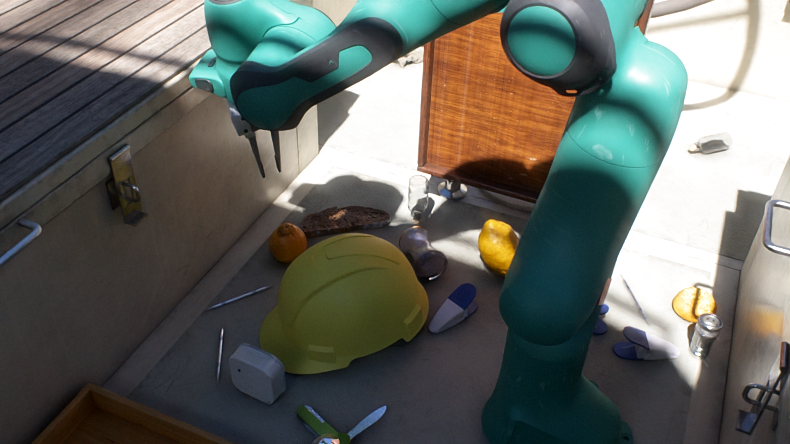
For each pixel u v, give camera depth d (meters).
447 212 1.575
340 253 1.208
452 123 1.445
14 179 0.923
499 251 1.374
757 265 1.290
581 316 0.878
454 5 0.807
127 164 1.082
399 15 0.831
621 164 0.797
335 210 1.545
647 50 0.762
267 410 1.181
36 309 1.024
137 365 1.242
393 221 1.547
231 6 0.960
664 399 1.221
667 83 0.750
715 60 1.990
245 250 1.467
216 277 1.407
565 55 0.706
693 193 1.653
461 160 1.486
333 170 1.678
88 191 1.055
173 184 1.239
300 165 1.659
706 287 1.426
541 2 0.696
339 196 1.606
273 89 0.920
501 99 1.374
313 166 1.689
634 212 0.856
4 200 0.904
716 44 1.966
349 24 0.850
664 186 1.670
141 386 1.208
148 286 1.252
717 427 1.184
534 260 0.879
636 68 0.752
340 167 1.687
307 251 1.238
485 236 1.382
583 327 1.010
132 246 1.183
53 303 1.052
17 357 1.016
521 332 0.893
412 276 1.256
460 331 1.321
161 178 1.204
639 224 1.564
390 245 1.262
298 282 1.199
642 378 1.253
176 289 1.334
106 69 1.141
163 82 1.123
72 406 1.112
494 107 1.389
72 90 1.091
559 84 0.738
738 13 1.903
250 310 1.344
